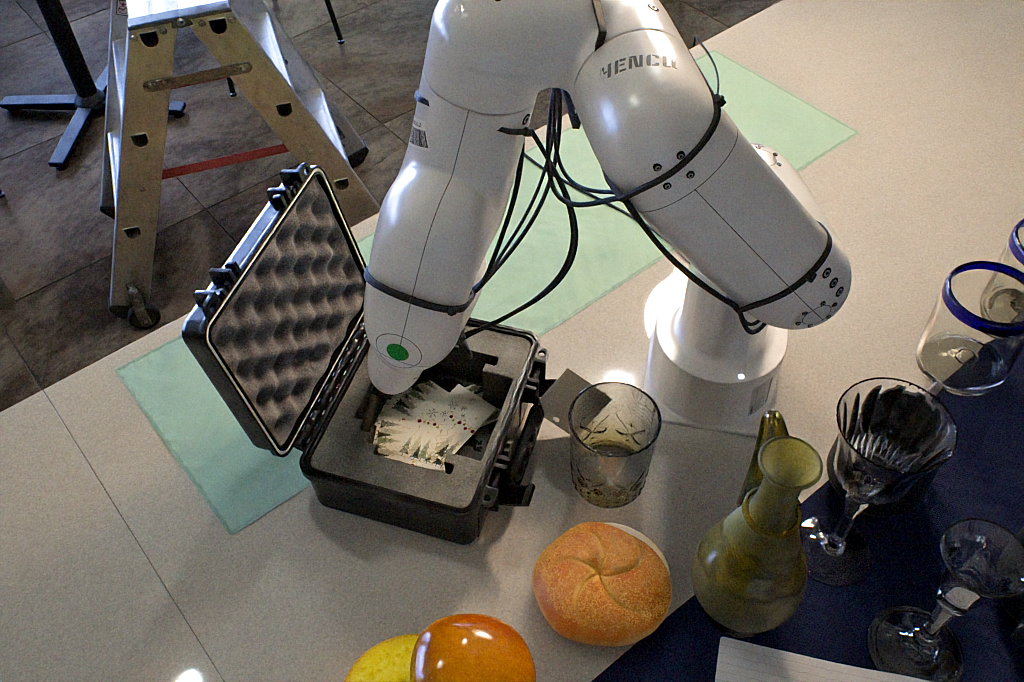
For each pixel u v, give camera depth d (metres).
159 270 2.487
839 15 1.386
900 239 1.080
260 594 0.813
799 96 1.260
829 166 1.165
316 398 0.852
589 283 1.043
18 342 2.334
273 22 2.336
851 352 0.973
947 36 1.345
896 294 1.025
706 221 0.582
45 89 3.030
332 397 0.864
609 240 1.087
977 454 0.889
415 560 0.831
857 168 1.162
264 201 2.656
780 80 1.284
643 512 0.857
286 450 0.815
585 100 0.578
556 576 0.770
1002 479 0.871
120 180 2.070
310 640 0.785
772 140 1.199
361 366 0.890
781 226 0.604
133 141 2.020
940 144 1.189
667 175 0.549
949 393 0.936
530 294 1.034
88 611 0.806
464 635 0.731
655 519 0.852
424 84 0.621
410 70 3.058
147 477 0.892
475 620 0.748
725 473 0.882
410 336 0.698
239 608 0.805
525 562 0.827
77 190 2.704
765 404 0.917
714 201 0.571
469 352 0.767
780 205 0.596
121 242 2.190
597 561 0.775
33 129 2.894
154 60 1.896
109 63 2.276
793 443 0.640
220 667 0.772
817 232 0.630
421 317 0.682
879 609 0.792
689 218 0.579
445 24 0.583
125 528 0.857
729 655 0.768
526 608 0.800
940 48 1.326
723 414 0.893
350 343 0.899
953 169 1.157
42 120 2.923
